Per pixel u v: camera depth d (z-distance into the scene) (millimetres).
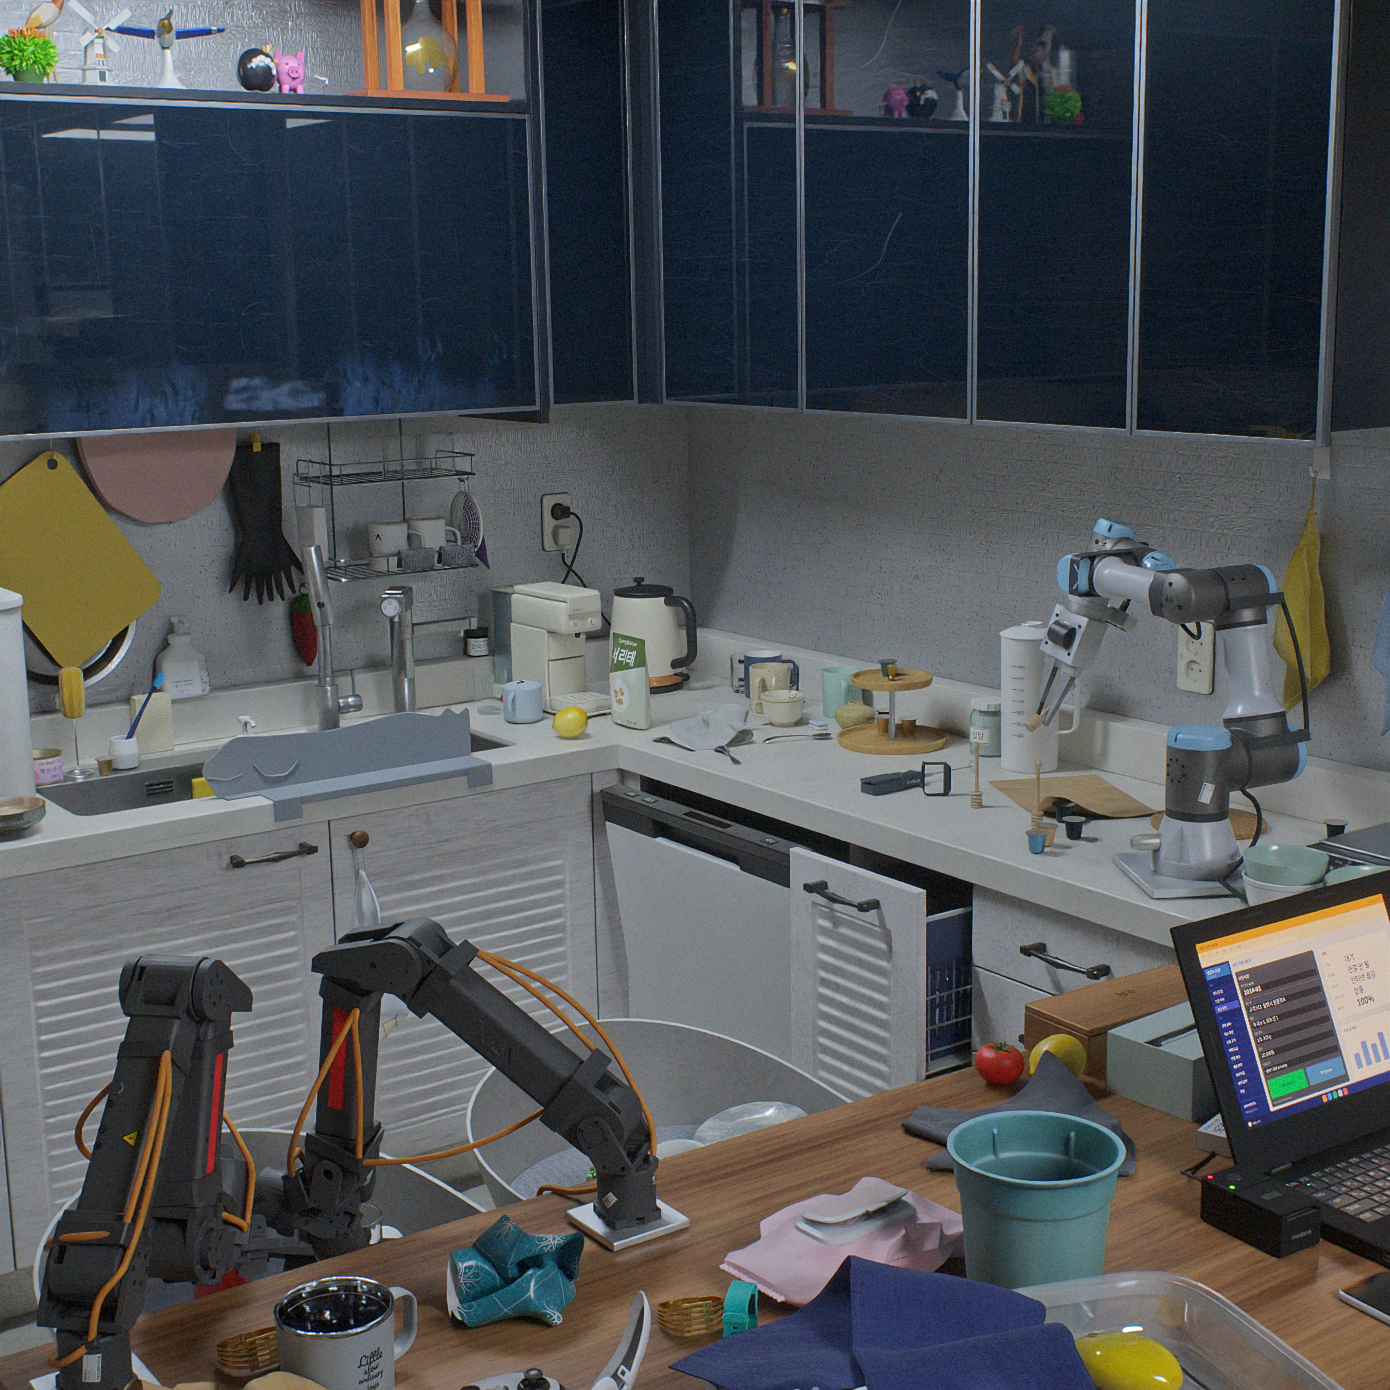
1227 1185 2064
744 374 3862
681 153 3935
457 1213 2543
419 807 3702
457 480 4299
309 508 3949
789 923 3444
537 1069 2070
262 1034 3590
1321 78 2741
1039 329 3222
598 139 3982
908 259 3449
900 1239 1954
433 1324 1913
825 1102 2860
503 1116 2826
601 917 3975
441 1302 1954
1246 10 2825
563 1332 1894
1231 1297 1937
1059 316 3184
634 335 4097
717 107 3824
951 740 3877
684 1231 2090
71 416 3465
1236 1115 2148
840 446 4189
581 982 3971
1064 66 3109
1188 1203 2133
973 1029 3209
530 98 3883
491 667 4345
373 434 4170
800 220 3669
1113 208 3066
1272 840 3156
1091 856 3087
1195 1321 1894
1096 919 2928
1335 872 2696
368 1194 2286
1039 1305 1717
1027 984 3105
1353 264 2795
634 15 3988
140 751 3881
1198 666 3485
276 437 4048
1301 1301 1927
